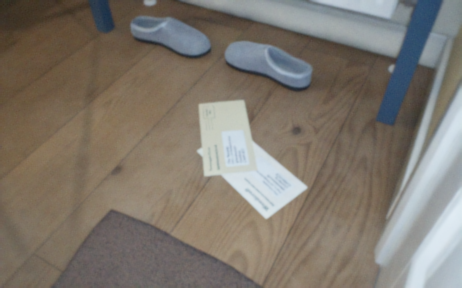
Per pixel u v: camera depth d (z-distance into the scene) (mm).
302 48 1103
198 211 745
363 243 693
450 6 924
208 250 690
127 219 726
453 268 272
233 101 951
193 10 1260
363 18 1032
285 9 1127
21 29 1203
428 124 758
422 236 402
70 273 657
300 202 754
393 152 835
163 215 741
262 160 825
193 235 711
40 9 1284
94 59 1088
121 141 874
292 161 824
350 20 1053
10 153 856
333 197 761
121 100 968
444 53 914
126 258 675
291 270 662
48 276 664
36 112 945
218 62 1067
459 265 262
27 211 753
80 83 1017
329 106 938
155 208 752
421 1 683
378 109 927
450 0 916
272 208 744
